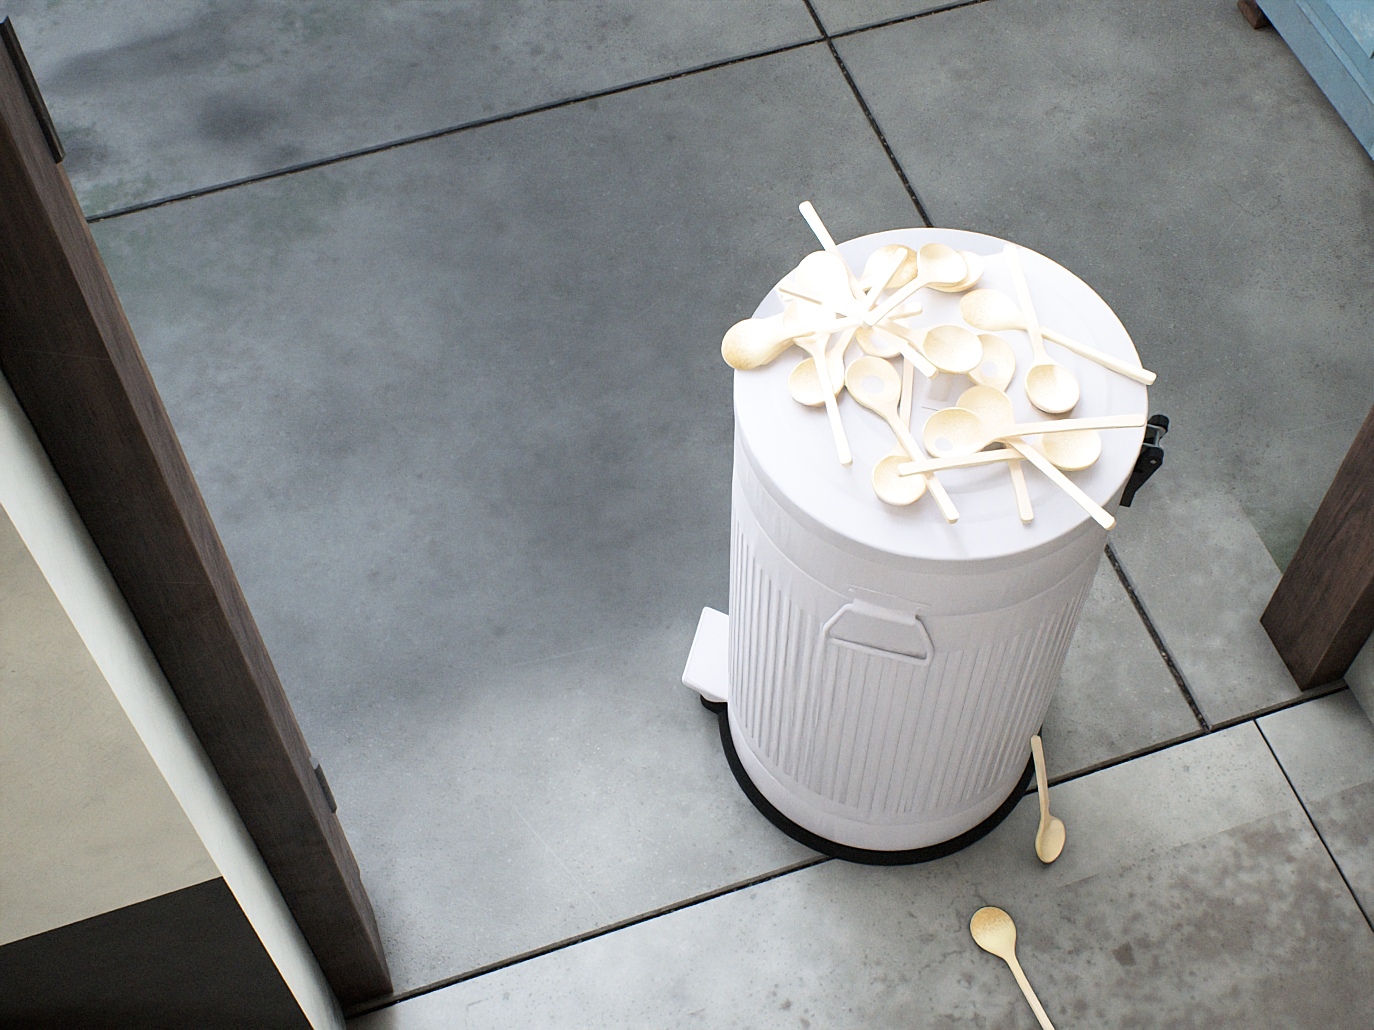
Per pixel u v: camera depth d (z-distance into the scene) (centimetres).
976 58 237.8
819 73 236.4
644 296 216.5
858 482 133.3
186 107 233.7
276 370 210.8
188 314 215.4
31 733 93.6
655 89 235.0
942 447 134.1
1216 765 183.2
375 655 190.5
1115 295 216.1
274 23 242.0
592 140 230.2
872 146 229.4
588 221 222.9
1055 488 133.1
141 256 220.3
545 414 207.2
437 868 177.8
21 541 80.6
